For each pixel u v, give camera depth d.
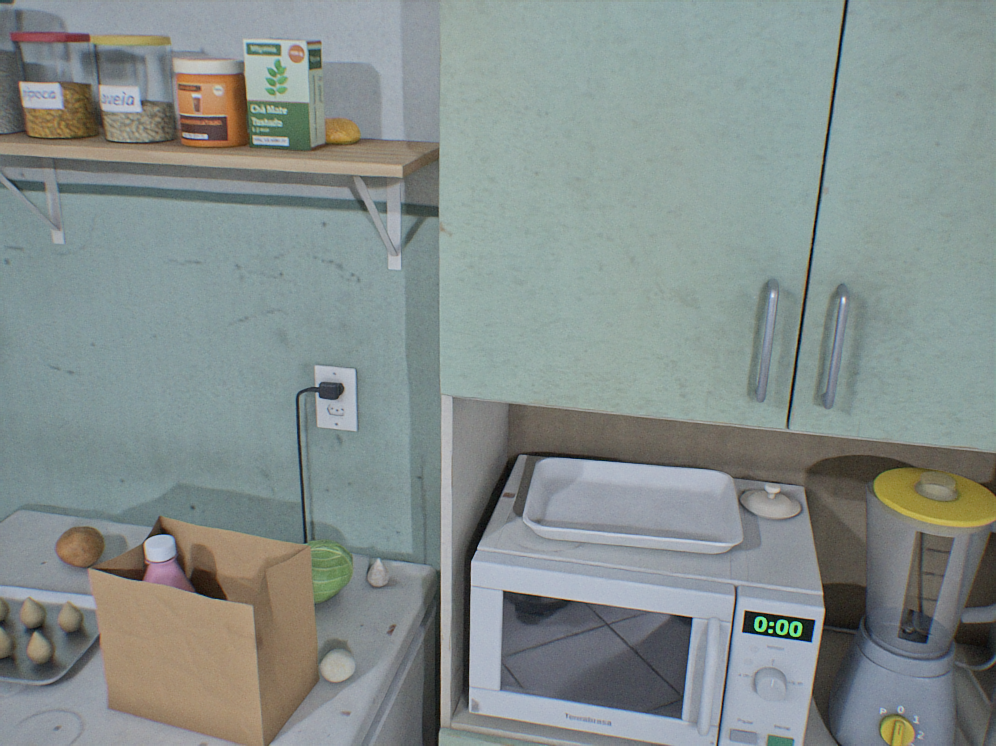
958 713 1.441
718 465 1.585
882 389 1.087
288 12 1.496
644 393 1.149
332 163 1.312
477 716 1.413
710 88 1.018
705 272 1.085
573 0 1.017
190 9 1.527
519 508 1.443
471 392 1.196
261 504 1.822
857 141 1.005
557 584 1.290
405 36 1.471
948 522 1.205
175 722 1.280
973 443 1.086
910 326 1.057
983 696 1.478
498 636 1.339
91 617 1.504
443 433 1.243
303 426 1.744
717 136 1.033
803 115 1.008
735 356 1.110
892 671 1.312
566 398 1.172
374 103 1.516
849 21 0.969
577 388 1.165
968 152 0.986
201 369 1.748
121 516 1.902
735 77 1.009
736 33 0.994
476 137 1.088
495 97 1.068
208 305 1.701
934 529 1.217
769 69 0.999
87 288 1.741
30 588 1.541
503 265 1.132
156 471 1.847
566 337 1.146
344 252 1.612
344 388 1.691
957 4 0.944
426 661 1.652
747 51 0.998
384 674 1.409
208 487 1.834
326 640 1.464
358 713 1.319
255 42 1.353
